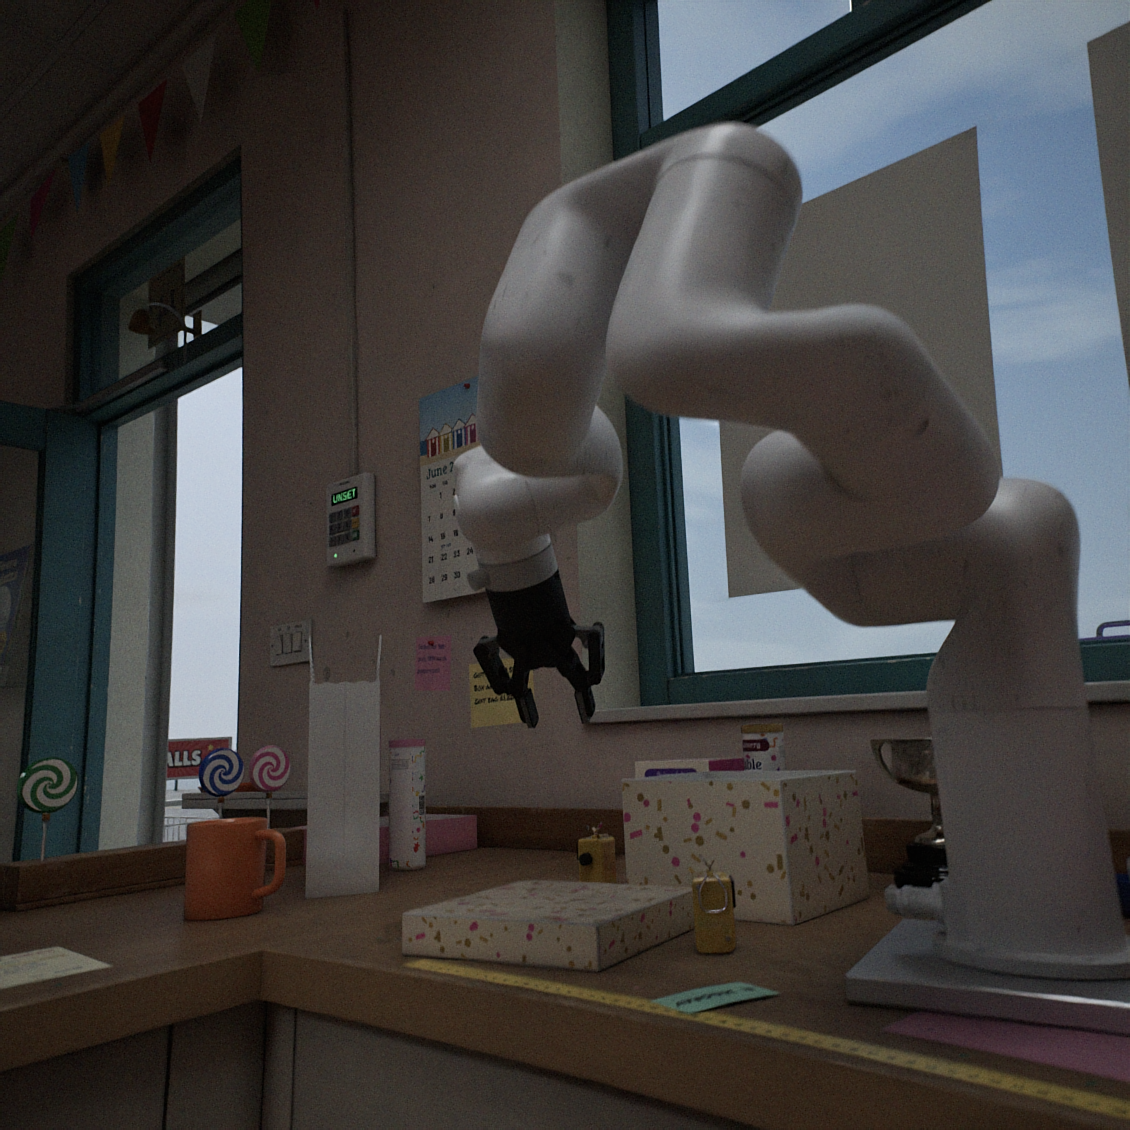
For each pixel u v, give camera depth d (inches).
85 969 33.16
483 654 40.38
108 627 116.02
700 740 54.52
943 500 24.09
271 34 93.61
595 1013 24.50
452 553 68.79
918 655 53.23
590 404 26.42
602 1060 24.23
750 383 20.30
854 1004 24.51
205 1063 33.09
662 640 63.56
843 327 20.57
